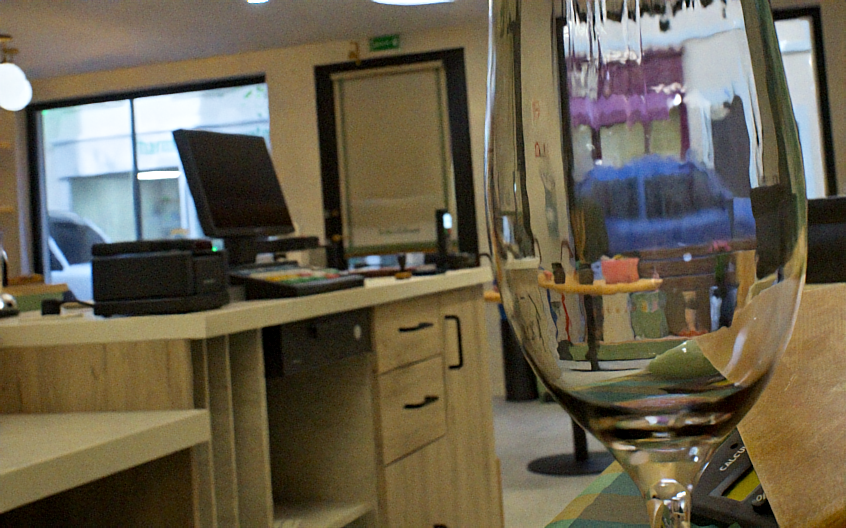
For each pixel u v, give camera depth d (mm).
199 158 2416
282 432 2711
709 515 368
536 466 4976
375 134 7586
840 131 6696
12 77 6654
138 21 6596
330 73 7667
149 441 1794
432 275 3017
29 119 8599
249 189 2559
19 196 8470
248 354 2209
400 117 7538
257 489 2192
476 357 3276
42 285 5414
